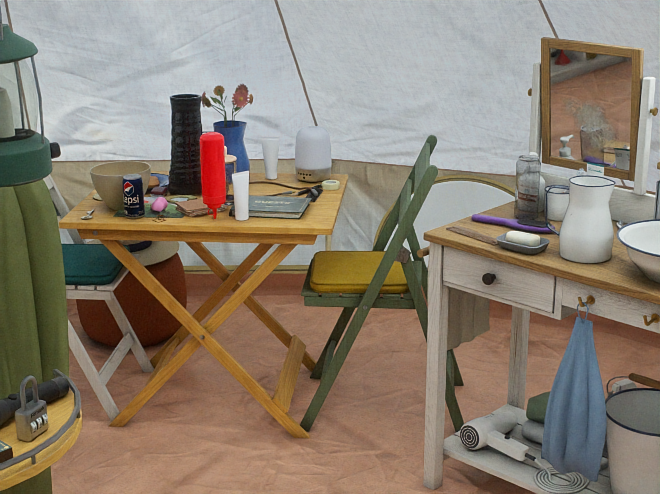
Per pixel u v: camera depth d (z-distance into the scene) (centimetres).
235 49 364.5
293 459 330.4
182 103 339.9
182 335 386.0
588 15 301.3
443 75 355.2
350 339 335.8
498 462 304.9
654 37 294.1
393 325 428.5
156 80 379.9
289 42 363.7
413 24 332.1
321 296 337.5
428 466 312.5
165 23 348.8
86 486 315.9
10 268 181.8
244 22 350.8
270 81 385.0
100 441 341.3
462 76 353.1
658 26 288.1
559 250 272.9
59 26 350.8
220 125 362.6
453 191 427.8
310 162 358.2
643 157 288.3
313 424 351.7
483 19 321.6
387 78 366.3
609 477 289.5
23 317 185.8
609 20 297.9
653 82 283.1
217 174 317.3
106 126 412.8
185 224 319.3
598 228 265.1
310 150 357.1
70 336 344.1
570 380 266.2
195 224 319.3
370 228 447.7
